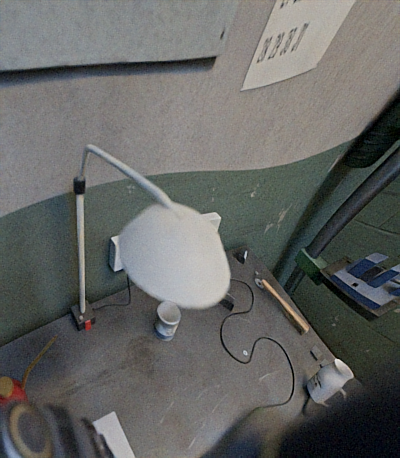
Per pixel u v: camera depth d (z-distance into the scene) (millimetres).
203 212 819
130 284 922
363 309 985
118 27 344
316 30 542
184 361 780
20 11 293
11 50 307
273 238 1209
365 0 574
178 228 266
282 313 899
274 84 566
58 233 631
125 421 694
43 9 301
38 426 207
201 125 550
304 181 959
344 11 557
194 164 644
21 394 641
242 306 895
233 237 1017
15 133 397
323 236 1109
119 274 857
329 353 823
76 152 490
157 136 534
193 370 767
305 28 524
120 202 649
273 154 742
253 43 478
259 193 868
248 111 578
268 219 1043
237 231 998
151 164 594
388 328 1444
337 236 1505
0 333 768
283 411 89
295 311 912
